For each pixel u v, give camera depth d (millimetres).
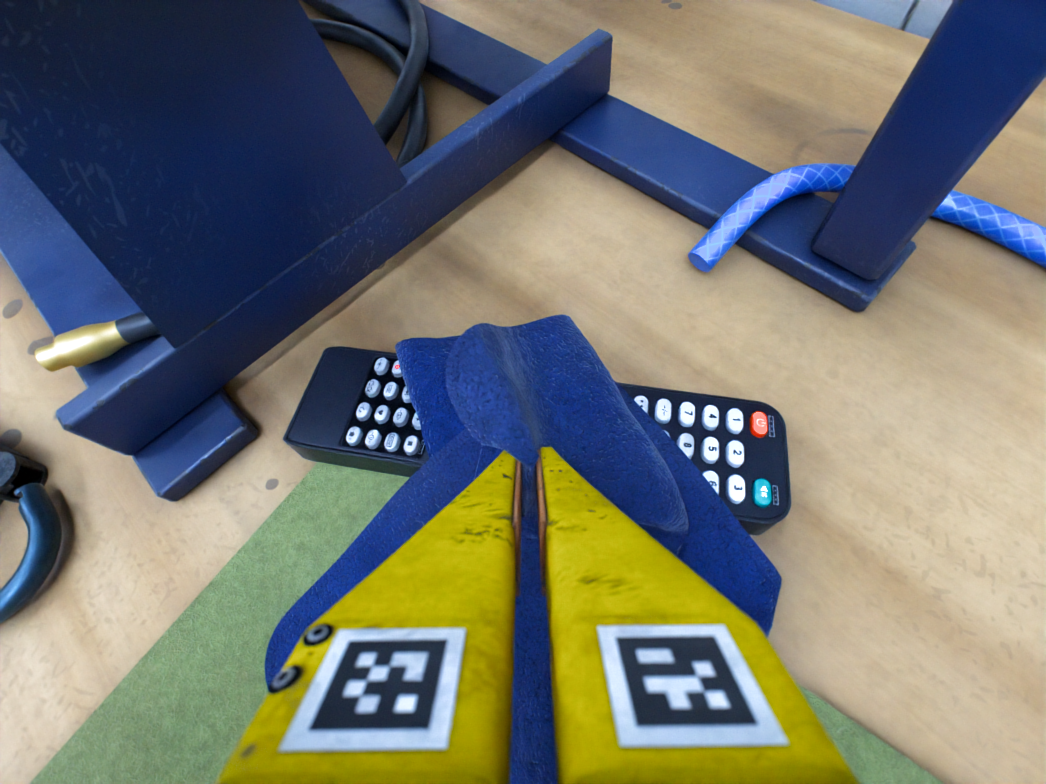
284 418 230
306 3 403
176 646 185
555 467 133
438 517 106
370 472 210
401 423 194
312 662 66
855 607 175
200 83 151
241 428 216
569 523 101
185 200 167
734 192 254
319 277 226
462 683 62
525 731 153
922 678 164
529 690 159
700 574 170
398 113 300
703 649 66
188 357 203
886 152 180
